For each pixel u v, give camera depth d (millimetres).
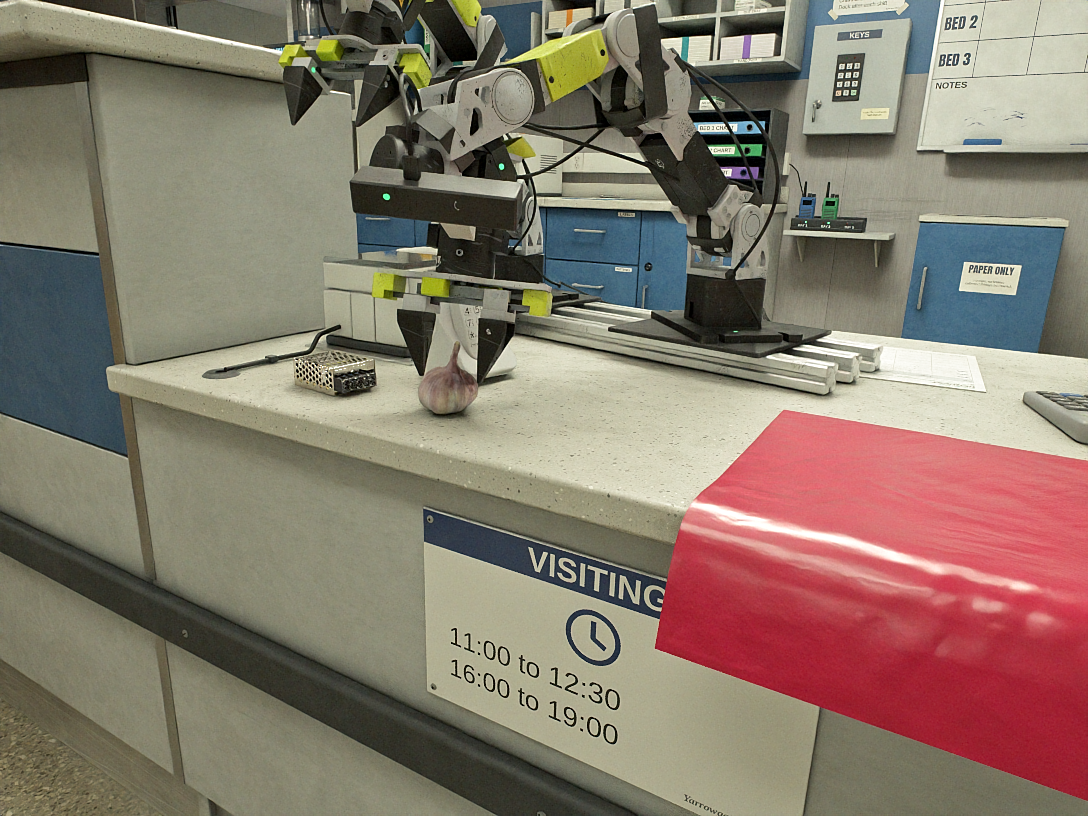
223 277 906
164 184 822
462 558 628
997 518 487
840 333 1128
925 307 2648
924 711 400
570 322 987
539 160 3407
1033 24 2606
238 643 810
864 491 526
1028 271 2465
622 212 3029
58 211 835
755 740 521
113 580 928
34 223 868
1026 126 2683
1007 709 382
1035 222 2424
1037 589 398
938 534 460
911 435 651
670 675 546
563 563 573
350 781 798
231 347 933
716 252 881
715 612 460
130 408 850
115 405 869
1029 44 2624
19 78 808
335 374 724
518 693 631
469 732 681
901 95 2867
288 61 776
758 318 876
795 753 507
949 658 397
